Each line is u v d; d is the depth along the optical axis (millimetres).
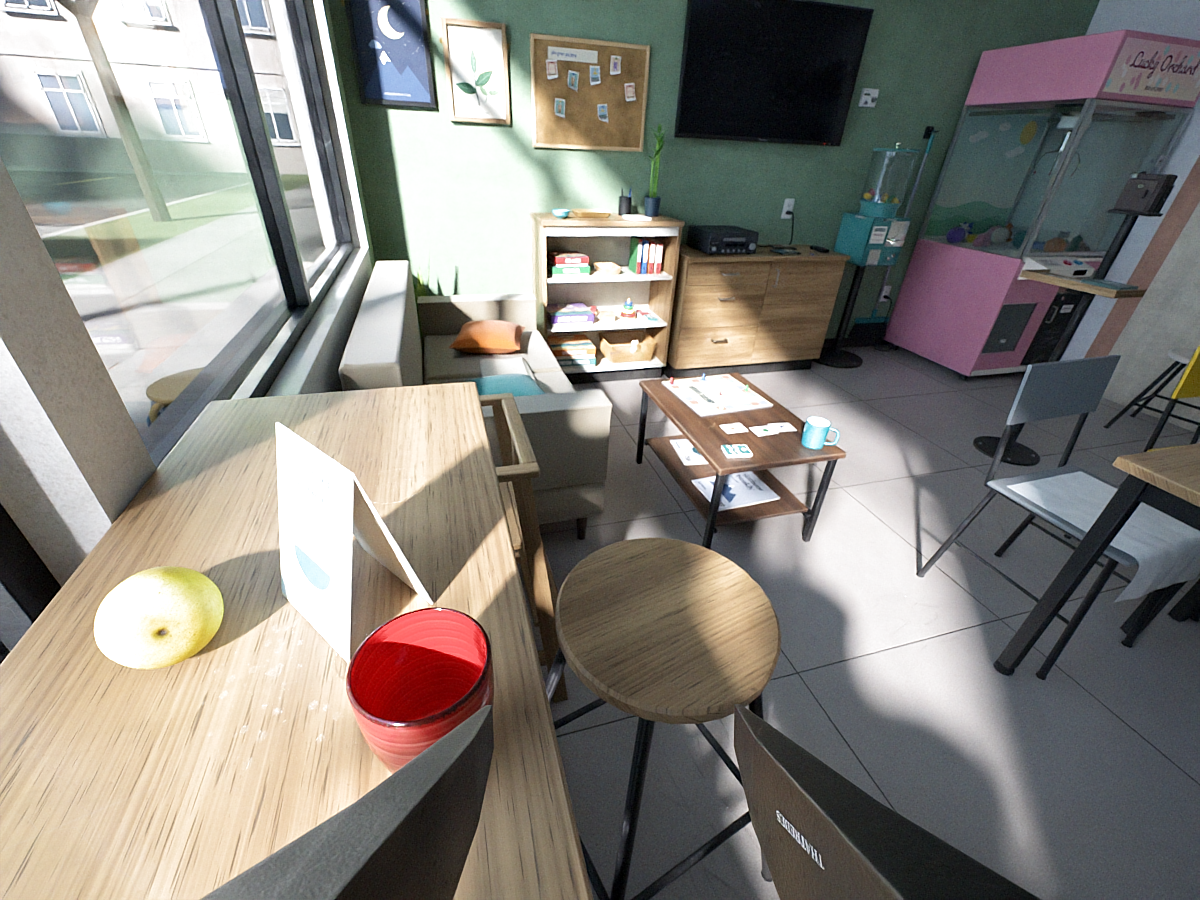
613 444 2608
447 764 88
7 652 467
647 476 2366
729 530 2052
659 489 2280
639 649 687
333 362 1486
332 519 330
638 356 3301
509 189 2839
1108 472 2572
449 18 2380
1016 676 1520
